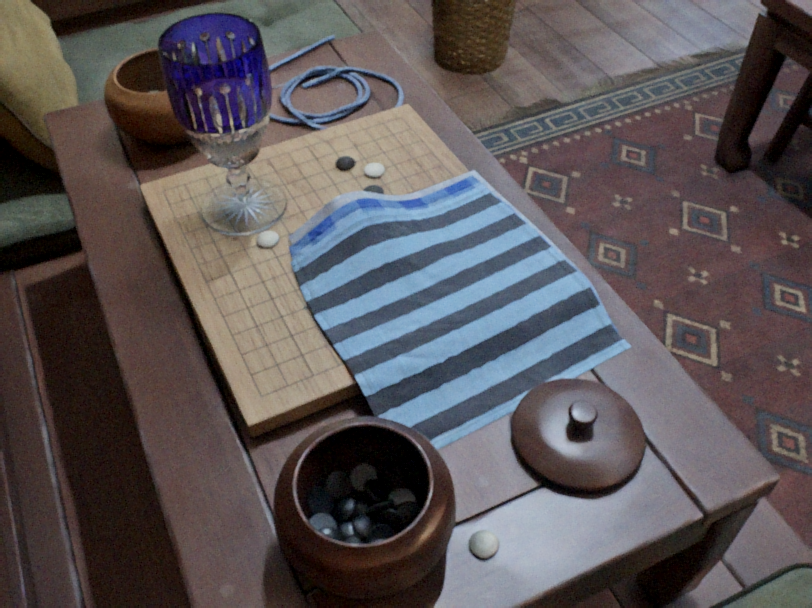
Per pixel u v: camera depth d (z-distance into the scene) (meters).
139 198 0.831
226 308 0.697
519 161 1.905
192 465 0.619
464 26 2.052
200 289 0.713
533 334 0.681
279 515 0.522
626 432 0.616
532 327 0.682
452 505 0.529
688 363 1.495
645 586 0.777
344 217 0.722
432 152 0.840
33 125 1.040
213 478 0.611
